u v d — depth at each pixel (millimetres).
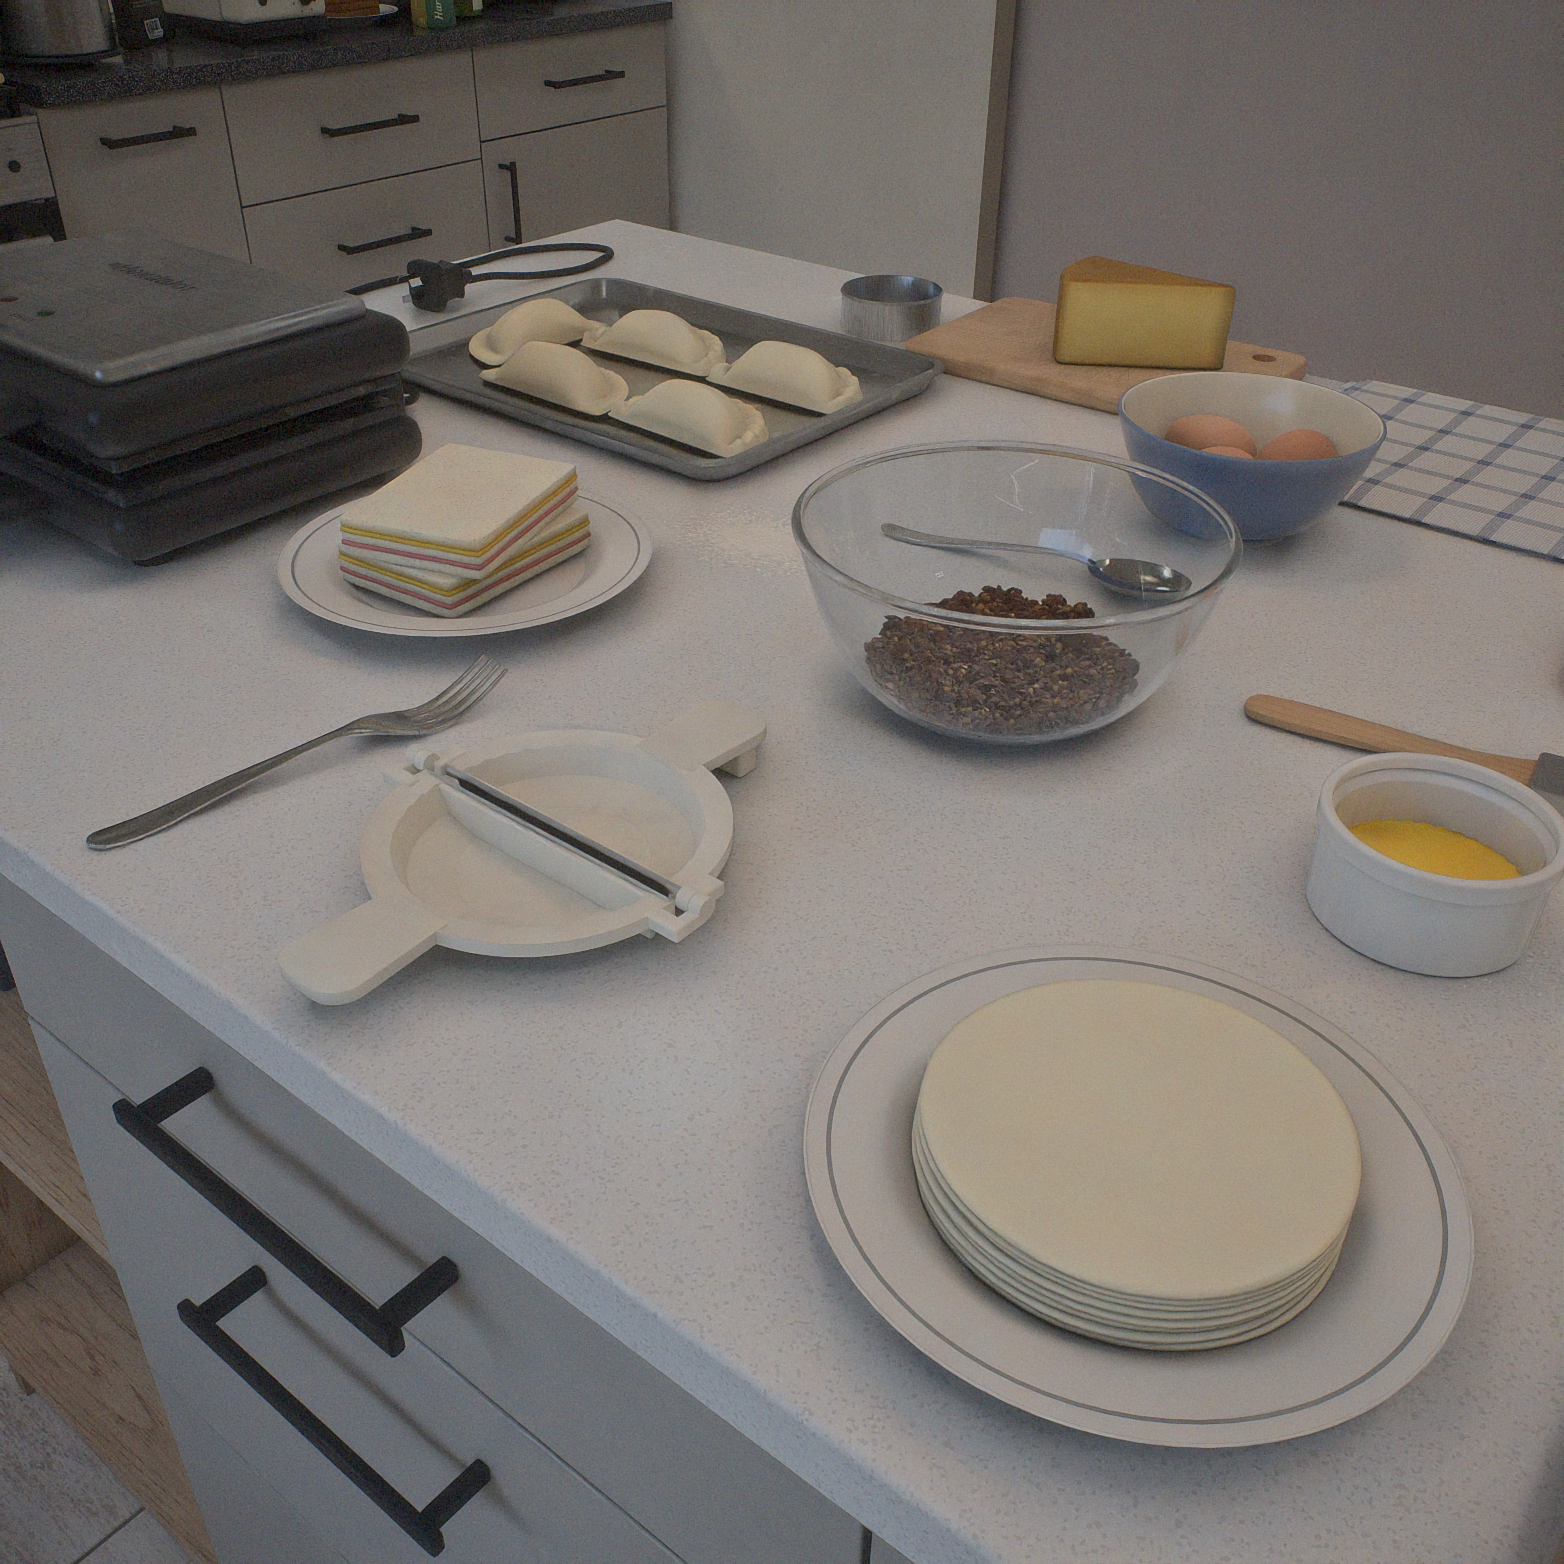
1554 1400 421
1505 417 1049
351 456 904
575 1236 464
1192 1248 417
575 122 2918
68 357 800
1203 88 2539
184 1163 617
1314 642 789
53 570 844
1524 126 2267
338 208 2583
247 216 2458
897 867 623
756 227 3137
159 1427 1248
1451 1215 450
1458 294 2424
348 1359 710
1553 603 830
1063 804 662
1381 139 2399
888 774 681
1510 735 714
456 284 1257
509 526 780
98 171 2248
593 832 635
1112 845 637
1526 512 918
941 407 1077
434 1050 531
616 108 2985
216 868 617
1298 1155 446
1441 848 611
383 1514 782
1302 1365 409
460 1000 553
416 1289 568
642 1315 448
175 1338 899
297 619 799
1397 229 2441
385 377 914
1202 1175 439
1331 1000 558
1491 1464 404
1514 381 2427
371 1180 597
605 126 2979
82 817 646
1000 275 2929
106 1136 809
